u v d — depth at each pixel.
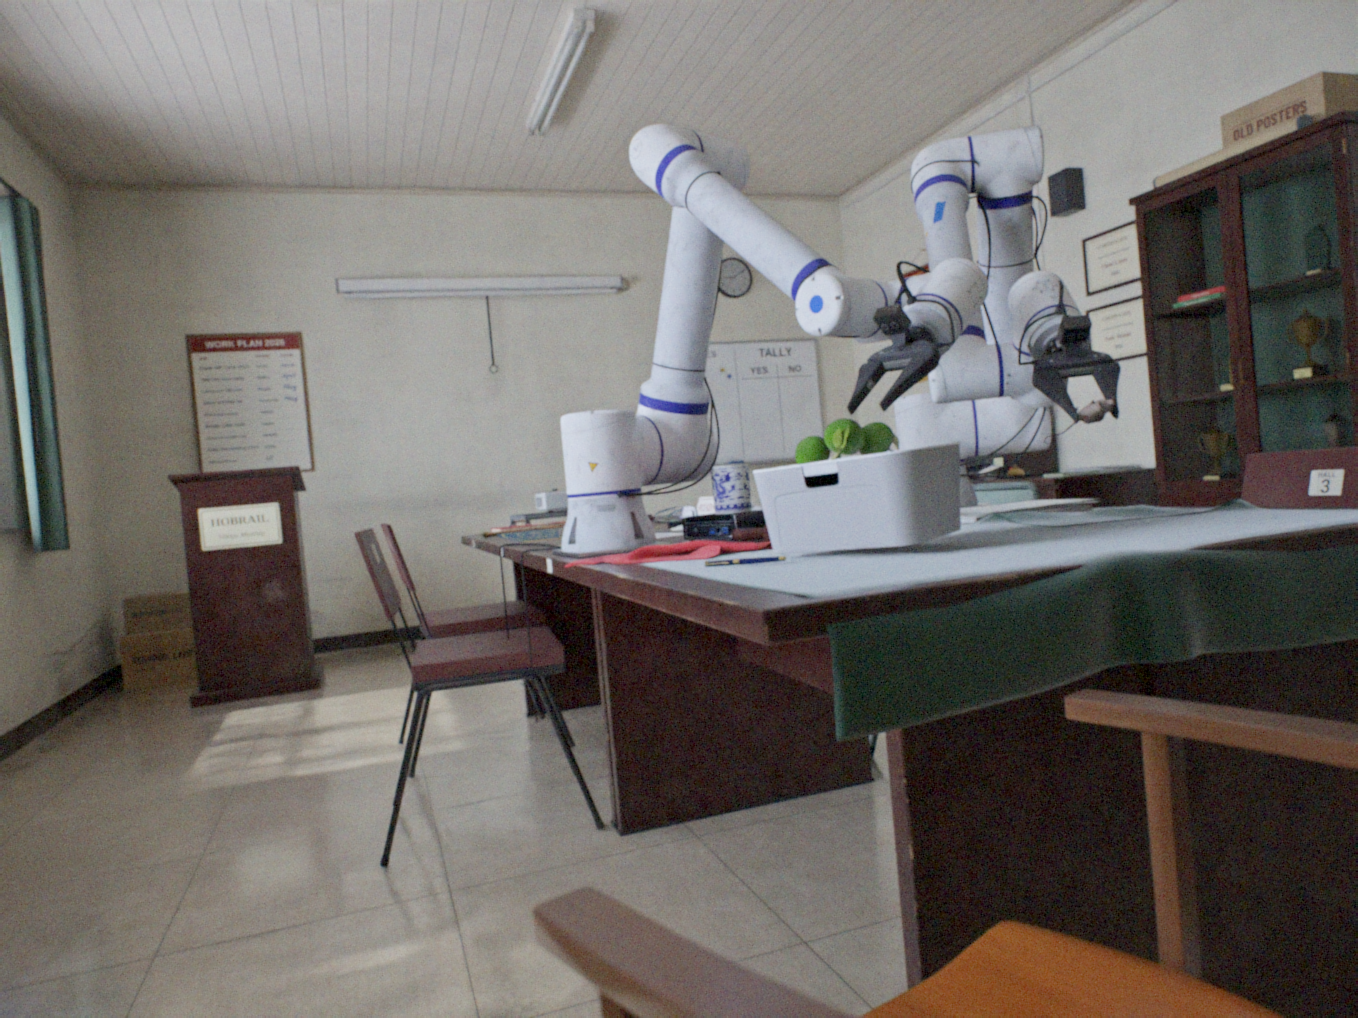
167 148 5.147
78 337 5.415
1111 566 1.024
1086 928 1.106
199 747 3.695
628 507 1.903
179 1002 1.719
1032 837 1.082
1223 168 3.624
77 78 4.272
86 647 5.010
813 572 1.179
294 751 3.496
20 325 4.157
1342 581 1.143
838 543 1.320
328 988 1.721
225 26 3.941
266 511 4.655
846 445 1.320
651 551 1.612
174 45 4.058
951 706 0.964
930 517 1.274
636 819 2.356
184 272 5.707
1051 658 0.994
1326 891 1.235
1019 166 1.941
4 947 2.022
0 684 3.835
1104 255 4.737
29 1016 1.718
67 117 4.658
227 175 5.625
